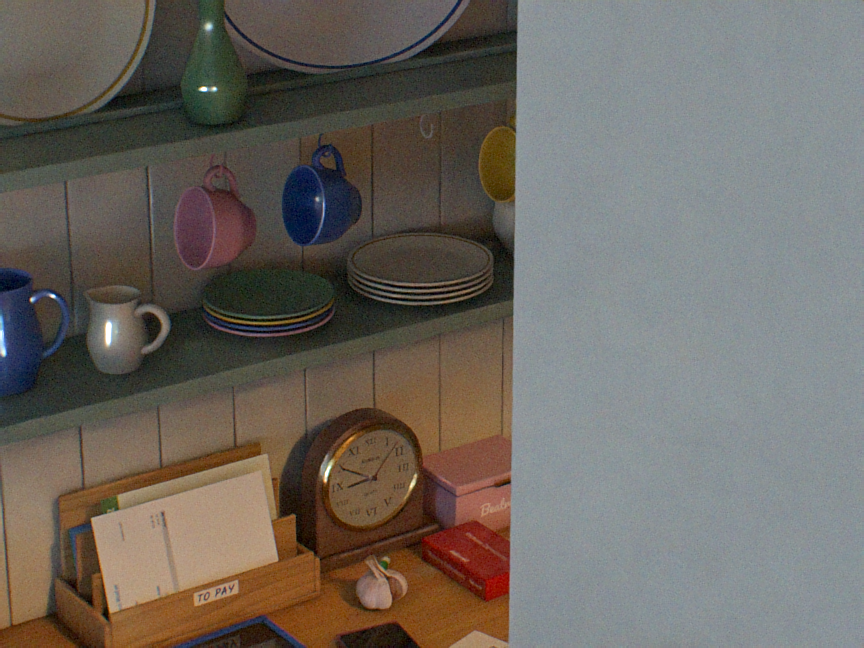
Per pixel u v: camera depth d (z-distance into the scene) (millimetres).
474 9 2571
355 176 2537
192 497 2432
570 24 656
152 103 2268
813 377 595
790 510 614
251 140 2226
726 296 619
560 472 706
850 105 563
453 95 2363
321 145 2497
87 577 2407
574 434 696
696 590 657
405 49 2459
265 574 2452
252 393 2538
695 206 623
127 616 2356
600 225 663
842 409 587
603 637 704
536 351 705
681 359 642
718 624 651
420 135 2576
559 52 663
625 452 674
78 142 2167
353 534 2576
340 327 2409
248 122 2242
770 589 628
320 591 2508
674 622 670
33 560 2425
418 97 2339
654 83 628
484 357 2734
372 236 2580
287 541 2508
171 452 2494
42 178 2098
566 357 691
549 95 672
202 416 2505
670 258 637
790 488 612
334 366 2598
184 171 2398
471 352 2719
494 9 2589
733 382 624
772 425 613
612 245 660
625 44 636
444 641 2421
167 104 2273
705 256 624
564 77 664
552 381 700
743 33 592
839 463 593
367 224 2567
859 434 584
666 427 654
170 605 2386
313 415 2600
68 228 2337
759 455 620
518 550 737
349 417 2549
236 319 2342
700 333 632
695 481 648
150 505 2404
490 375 2748
